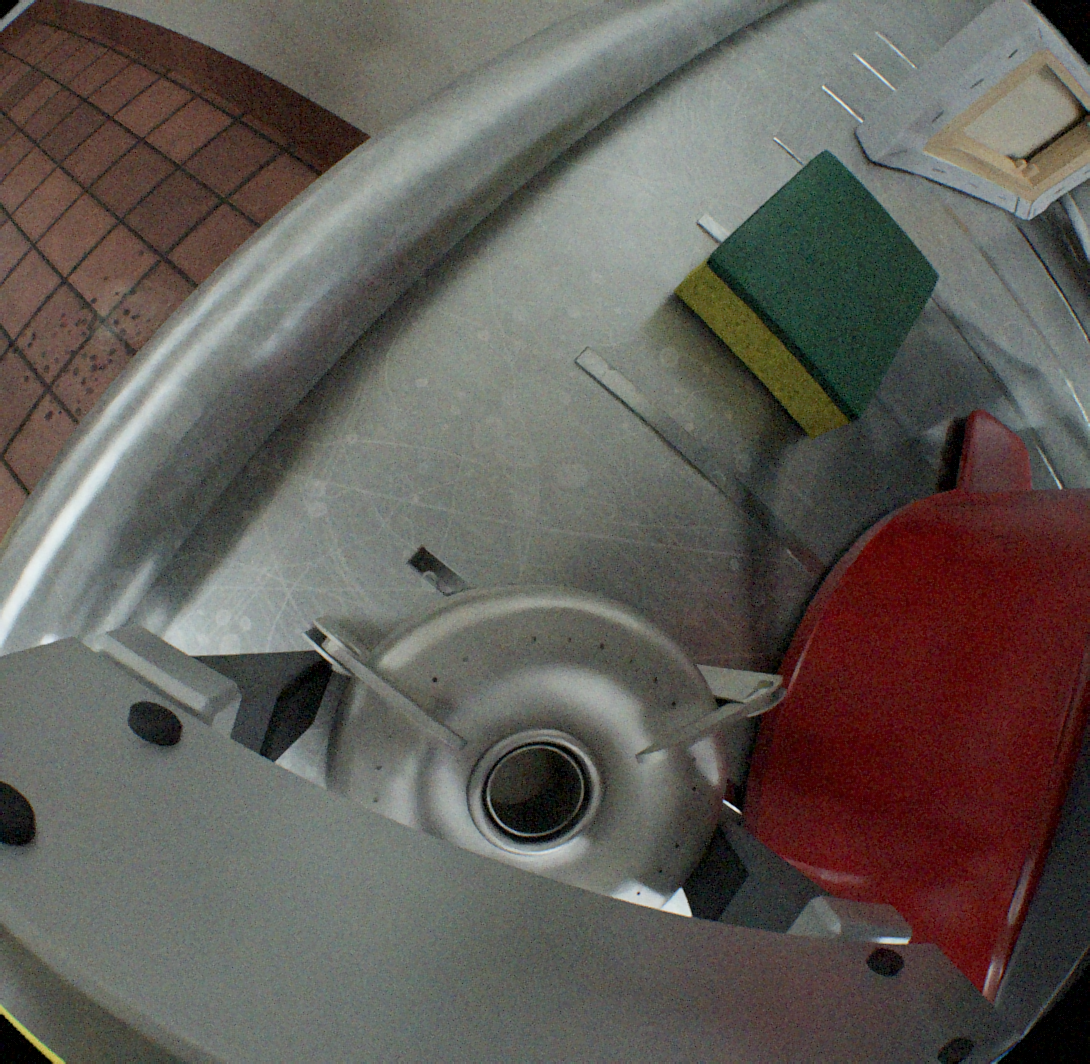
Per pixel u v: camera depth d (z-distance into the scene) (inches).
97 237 37.01
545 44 5.61
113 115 38.04
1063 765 2.96
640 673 4.78
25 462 34.25
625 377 6.63
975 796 3.62
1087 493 4.51
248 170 40.34
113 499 4.18
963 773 3.83
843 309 6.29
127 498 4.23
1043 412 8.71
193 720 2.50
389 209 4.96
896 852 4.18
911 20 10.79
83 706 2.05
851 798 4.86
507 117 5.35
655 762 4.78
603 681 4.74
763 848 4.52
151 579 4.73
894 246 6.72
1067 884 2.17
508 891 2.30
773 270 6.12
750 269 6.05
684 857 4.67
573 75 5.62
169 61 38.74
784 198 6.35
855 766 4.95
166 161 38.86
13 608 3.79
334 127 37.35
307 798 2.38
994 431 7.56
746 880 4.13
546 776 5.63
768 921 3.53
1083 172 6.92
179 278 38.37
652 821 4.70
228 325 4.49
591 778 4.76
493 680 4.56
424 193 5.08
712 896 4.31
